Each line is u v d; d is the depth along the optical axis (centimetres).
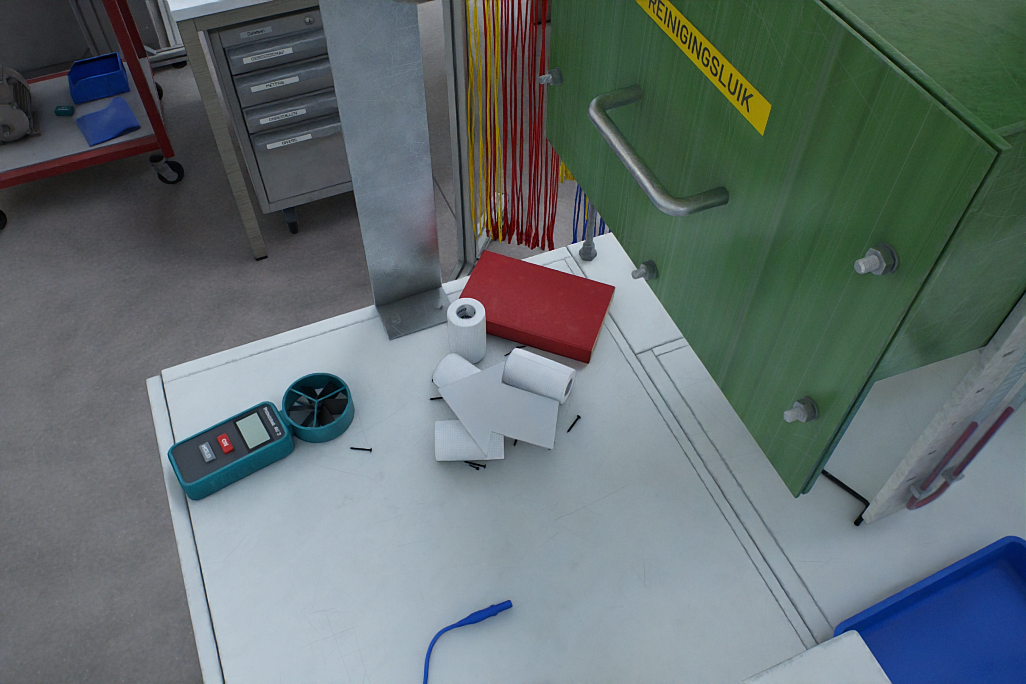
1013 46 47.9
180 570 176.4
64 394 203.6
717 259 59.7
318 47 194.3
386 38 80.0
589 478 93.1
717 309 61.9
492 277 107.4
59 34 271.7
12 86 231.1
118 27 208.9
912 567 86.7
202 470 90.1
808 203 48.0
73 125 239.9
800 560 87.2
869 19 49.5
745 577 86.1
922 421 97.6
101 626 169.1
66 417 199.6
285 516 90.3
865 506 90.7
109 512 184.5
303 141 211.8
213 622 83.3
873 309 45.5
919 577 86.0
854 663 47.7
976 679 79.4
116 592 173.4
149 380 101.7
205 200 245.3
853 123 42.5
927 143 38.4
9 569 176.4
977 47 47.8
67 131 238.3
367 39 79.3
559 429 97.0
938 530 89.2
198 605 84.7
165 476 93.7
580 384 100.8
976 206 38.1
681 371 102.0
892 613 82.8
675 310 68.6
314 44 189.8
